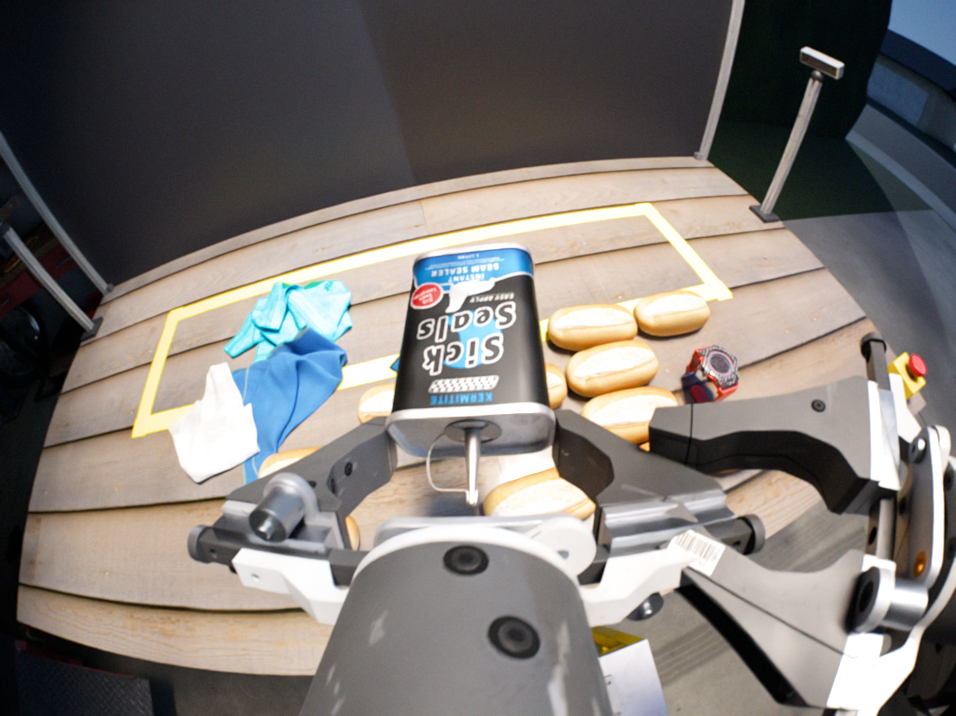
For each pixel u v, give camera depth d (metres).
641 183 0.752
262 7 0.408
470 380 0.156
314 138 0.641
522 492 0.345
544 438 0.171
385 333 0.537
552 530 0.071
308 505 0.095
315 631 0.305
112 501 0.388
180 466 0.425
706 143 0.793
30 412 1.478
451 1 0.485
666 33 0.563
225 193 0.669
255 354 0.535
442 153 0.740
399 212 0.730
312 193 0.737
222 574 0.338
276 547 0.089
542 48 0.584
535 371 0.155
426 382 0.159
